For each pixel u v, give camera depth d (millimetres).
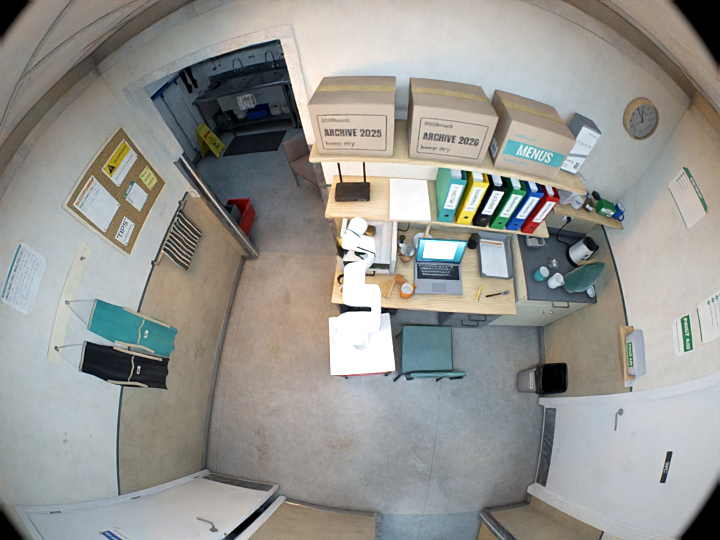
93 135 773
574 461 1134
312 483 1779
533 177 864
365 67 833
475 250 1757
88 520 352
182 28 584
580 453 1110
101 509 525
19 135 298
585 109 692
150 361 1372
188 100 3021
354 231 1111
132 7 268
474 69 744
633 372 776
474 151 844
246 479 1798
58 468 419
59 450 487
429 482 1701
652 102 411
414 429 1928
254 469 1845
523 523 1063
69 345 738
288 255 2727
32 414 400
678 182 504
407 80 864
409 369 1708
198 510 1032
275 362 2272
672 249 622
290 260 2700
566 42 462
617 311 1101
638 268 923
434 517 1532
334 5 581
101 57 543
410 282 1702
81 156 739
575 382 1422
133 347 1257
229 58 2960
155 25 499
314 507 1618
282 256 2729
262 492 1561
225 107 3264
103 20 184
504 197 1043
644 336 812
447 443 1839
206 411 2015
